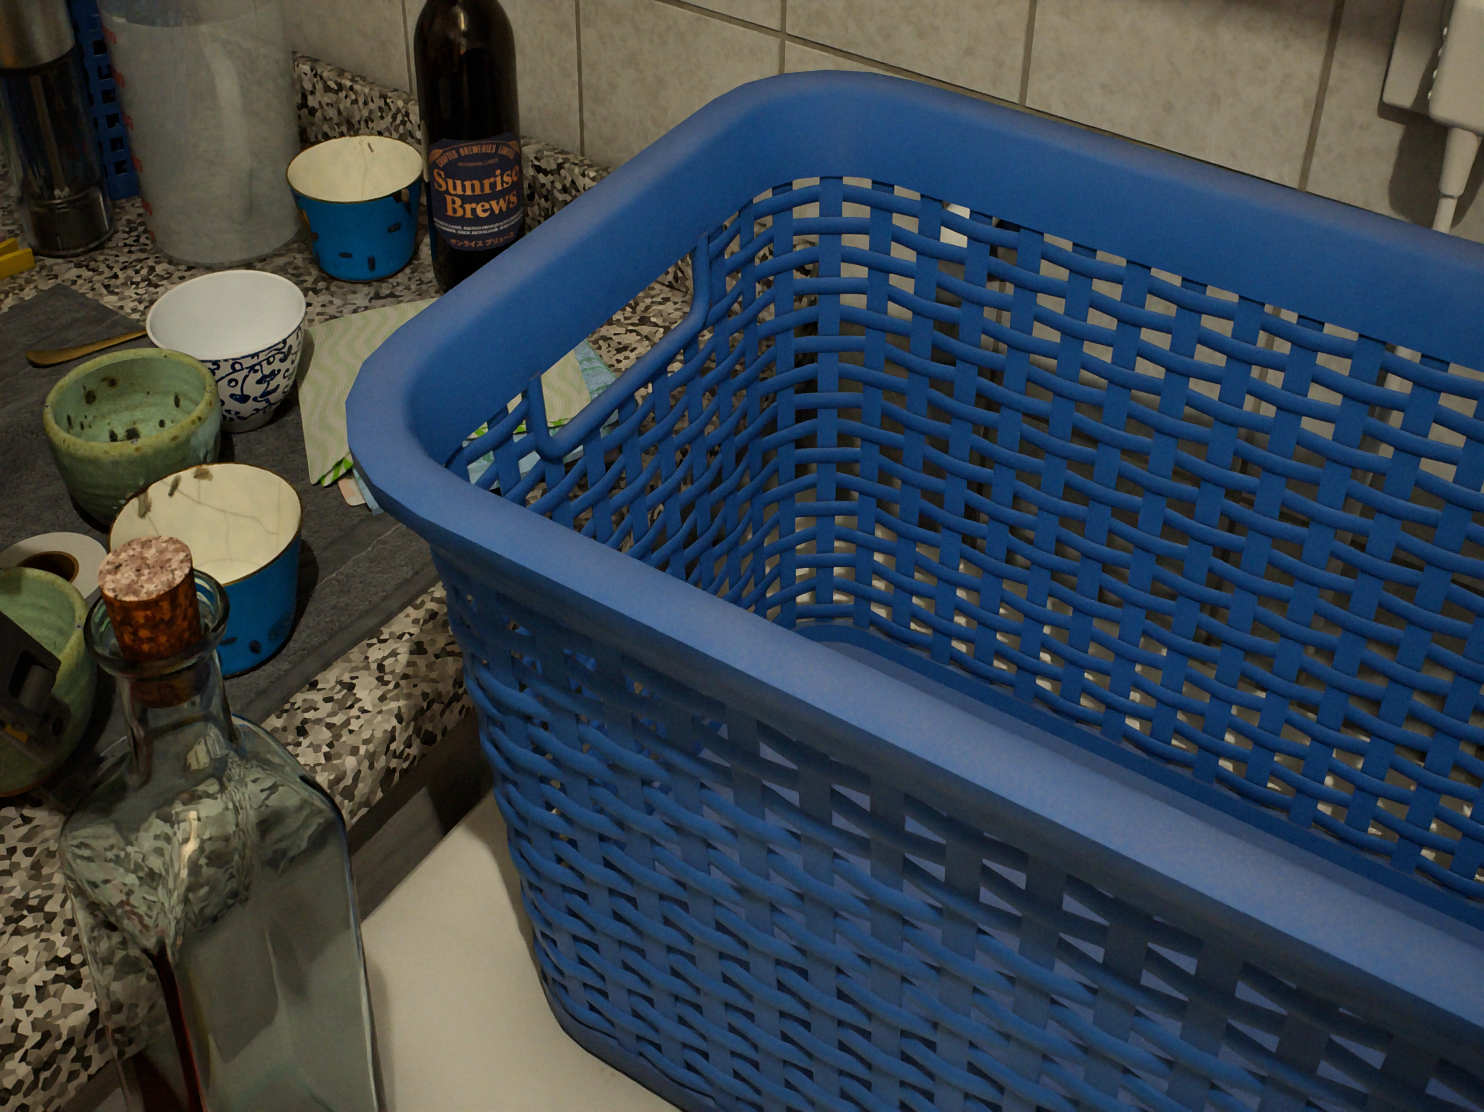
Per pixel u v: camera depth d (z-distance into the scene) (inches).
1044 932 17.66
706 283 27.06
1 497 32.17
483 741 22.63
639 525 26.83
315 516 32.02
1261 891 14.82
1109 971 17.37
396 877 30.21
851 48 34.32
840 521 36.08
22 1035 23.08
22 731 23.02
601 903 22.81
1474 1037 13.98
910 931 19.07
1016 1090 19.43
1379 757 27.40
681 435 27.46
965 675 31.34
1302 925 14.55
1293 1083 16.60
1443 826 29.68
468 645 21.26
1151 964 16.98
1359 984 14.41
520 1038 25.73
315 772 27.07
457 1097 24.90
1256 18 29.22
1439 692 26.47
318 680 28.74
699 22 36.30
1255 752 28.62
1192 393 26.96
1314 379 25.82
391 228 38.38
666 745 19.76
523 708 21.13
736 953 21.47
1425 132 28.39
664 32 36.97
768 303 29.17
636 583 17.88
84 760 26.87
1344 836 28.19
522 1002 26.25
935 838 28.79
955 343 28.94
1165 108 30.91
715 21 36.04
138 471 29.85
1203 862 15.06
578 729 20.79
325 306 38.36
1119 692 29.66
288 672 28.63
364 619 29.75
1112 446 28.06
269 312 34.84
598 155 39.71
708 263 26.94
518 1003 26.23
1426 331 24.58
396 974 26.59
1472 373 29.68
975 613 30.69
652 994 23.43
